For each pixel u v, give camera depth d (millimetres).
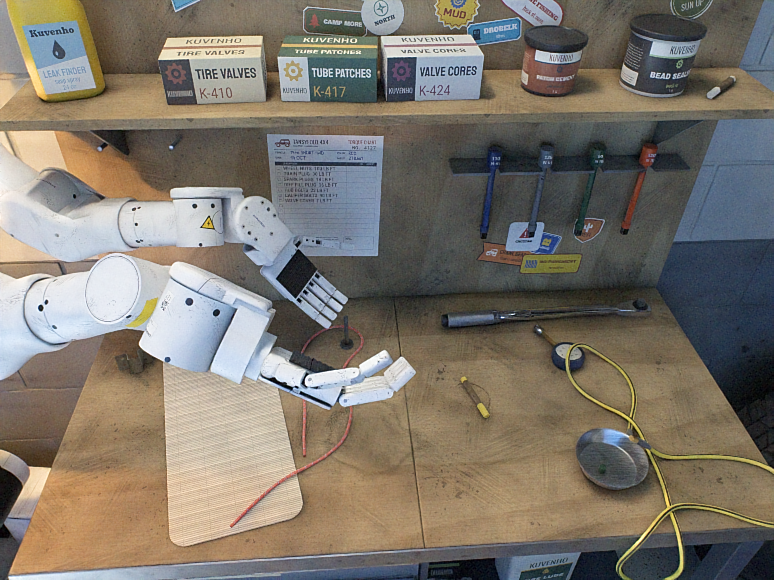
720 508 1011
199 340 629
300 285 1147
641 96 1017
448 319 1324
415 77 963
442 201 1267
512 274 1404
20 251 1315
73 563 931
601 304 1376
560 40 971
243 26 1022
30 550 946
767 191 1358
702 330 1626
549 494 1034
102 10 991
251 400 1175
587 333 1336
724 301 1564
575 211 1307
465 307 1395
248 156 1171
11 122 911
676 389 1217
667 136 1155
